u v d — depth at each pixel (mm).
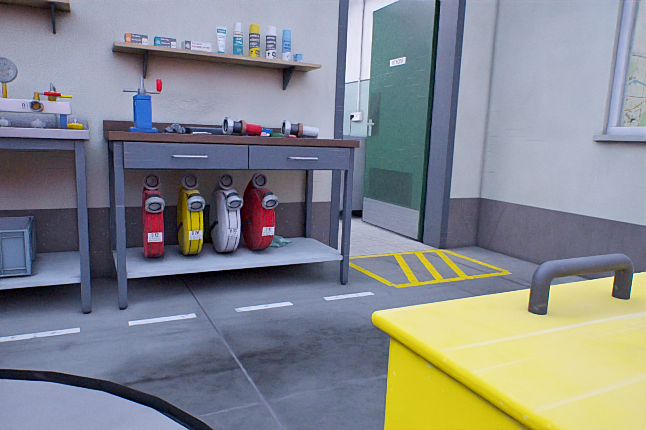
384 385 1713
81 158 2153
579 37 3194
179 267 2469
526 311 431
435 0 3869
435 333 373
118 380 1679
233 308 2419
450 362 331
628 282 473
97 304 2403
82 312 2291
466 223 4036
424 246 4024
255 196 2779
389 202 4591
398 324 390
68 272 2312
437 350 346
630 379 310
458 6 3638
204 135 2354
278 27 3066
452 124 3795
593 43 3109
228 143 2413
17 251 2196
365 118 5264
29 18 2487
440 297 2712
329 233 3474
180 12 2798
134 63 2737
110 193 2729
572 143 3269
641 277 561
